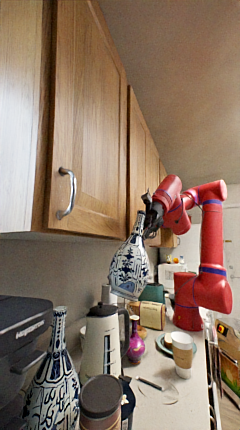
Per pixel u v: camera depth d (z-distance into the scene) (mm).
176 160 2369
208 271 1030
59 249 823
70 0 496
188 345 686
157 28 1011
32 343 325
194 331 1050
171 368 731
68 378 448
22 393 550
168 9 942
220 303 951
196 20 985
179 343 689
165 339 871
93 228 526
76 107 495
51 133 405
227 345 1913
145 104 1481
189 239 2523
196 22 992
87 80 546
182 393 615
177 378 680
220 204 1153
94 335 611
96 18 626
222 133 1852
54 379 431
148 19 976
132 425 508
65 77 452
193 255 2473
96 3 628
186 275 1120
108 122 661
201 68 1216
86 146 518
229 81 1311
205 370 731
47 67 426
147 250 2206
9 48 469
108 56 698
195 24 1000
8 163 414
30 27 440
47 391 418
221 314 3028
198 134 1856
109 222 623
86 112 529
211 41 1075
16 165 401
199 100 1454
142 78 1271
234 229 3108
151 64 1184
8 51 469
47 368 441
